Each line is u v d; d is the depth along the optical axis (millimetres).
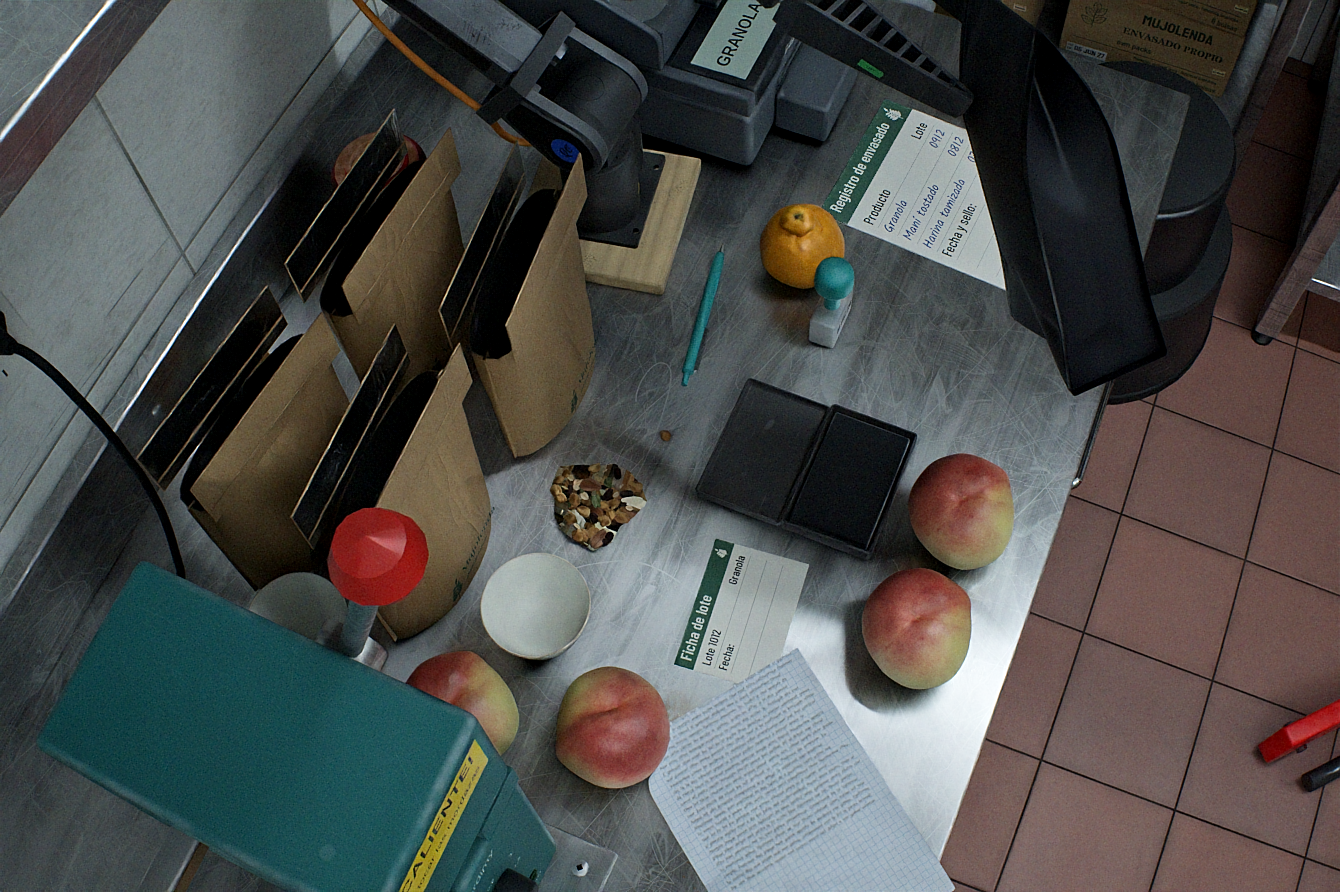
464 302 947
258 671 672
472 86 1279
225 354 907
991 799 1822
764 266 1143
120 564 1061
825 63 1213
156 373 1032
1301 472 2032
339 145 1174
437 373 943
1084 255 764
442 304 908
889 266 1169
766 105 1184
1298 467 2036
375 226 1035
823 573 1042
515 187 992
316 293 1175
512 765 980
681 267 1174
